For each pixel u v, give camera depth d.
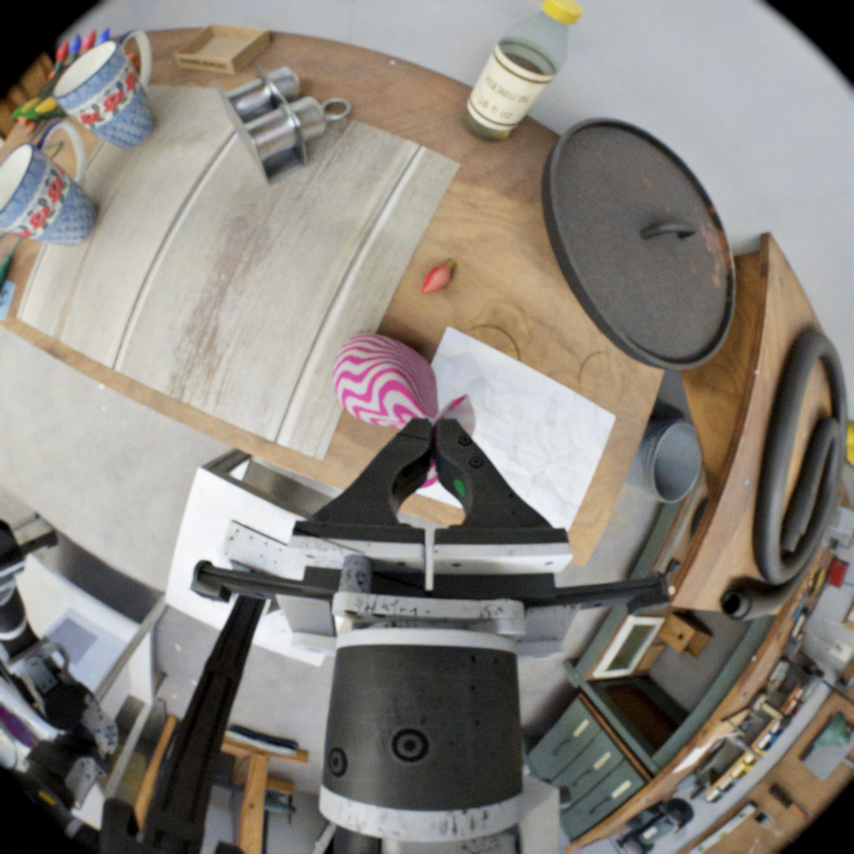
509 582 0.103
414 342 0.335
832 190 0.141
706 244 0.269
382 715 0.062
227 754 1.111
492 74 0.217
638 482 1.153
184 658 1.130
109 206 0.231
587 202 0.233
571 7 0.119
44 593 0.738
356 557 0.096
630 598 0.103
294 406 0.317
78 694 0.174
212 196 0.264
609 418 0.396
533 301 0.356
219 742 0.274
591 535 0.416
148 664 0.882
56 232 0.174
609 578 1.543
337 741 0.062
